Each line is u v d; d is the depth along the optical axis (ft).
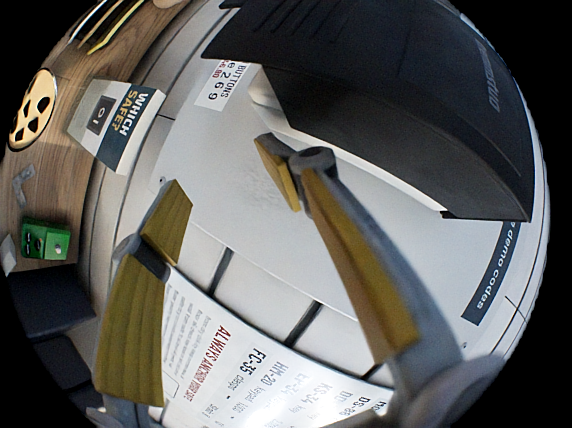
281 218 0.485
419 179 0.256
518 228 0.262
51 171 0.570
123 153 0.497
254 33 0.177
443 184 0.213
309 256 0.466
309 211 0.241
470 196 0.180
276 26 0.165
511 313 0.269
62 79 0.367
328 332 0.513
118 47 0.561
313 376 0.502
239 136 0.518
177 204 0.347
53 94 0.233
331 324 0.511
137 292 0.179
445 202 0.260
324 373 0.492
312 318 0.531
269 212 0.494
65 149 0.614
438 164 0.180
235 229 0.521
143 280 0.201
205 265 0.627
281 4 0.166
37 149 0.421
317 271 0.461
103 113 0.517
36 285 0.518
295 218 0.476
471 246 0.338
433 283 0.373
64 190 0.702
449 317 0.349
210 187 0.543
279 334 0.556
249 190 0.509
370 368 0.471
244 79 0.515
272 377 0.542
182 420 0.759
